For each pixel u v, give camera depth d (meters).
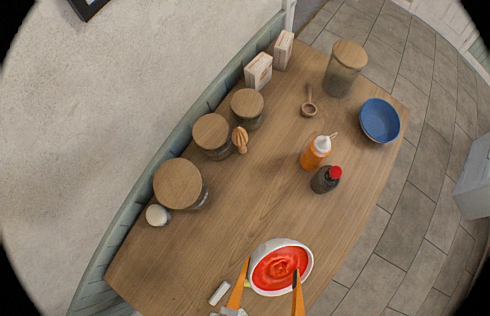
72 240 0.434
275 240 0.326
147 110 0.494
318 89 0.760
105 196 0.502
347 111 0.734
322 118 0.730
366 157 0.688
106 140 0.420
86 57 0.273
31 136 0.239
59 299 0.428
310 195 0.667
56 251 0.383
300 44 0.818
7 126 0.184
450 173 1.520
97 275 0.602
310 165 0.626
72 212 0.405
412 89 1.757
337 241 0.624
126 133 0.469
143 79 0.426
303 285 0.594
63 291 0.443
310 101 0.729
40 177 0.286
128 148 0.503
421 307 1.213
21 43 0.150
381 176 0.668
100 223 0.528
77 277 0.501
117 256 0.635
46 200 0.316
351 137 0.708
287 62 0.788
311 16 2.017
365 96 0.747
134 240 0.649
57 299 0.418
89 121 0.352
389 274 1.351
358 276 1.376
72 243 0.437
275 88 0.767
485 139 1.322
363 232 1.463
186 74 0.547
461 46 1.816
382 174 0.670
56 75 0.238
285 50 0.676
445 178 1.513
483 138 1.366
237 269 0.618
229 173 0.696
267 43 0.838
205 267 0.622
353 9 2.061
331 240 0.626
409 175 1.548
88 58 0.278
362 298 1.320
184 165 0.539
